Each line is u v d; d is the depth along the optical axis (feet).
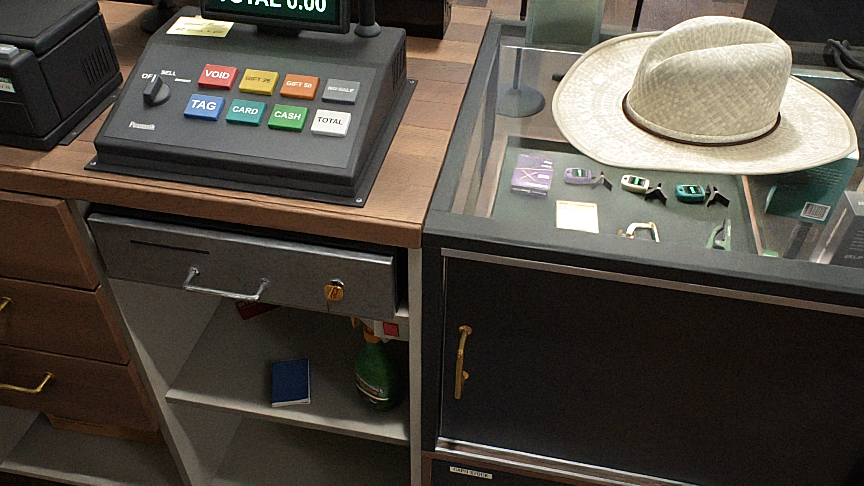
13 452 5.070
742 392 3.116
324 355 4.296
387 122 3.234
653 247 2.707
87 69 3.223
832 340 2.816
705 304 2.824
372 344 3.713
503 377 3.379
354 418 3.966
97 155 3.037
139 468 4.982
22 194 3.055
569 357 3.192
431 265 2.866
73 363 3.788
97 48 3.272
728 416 3.239
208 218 2.925
